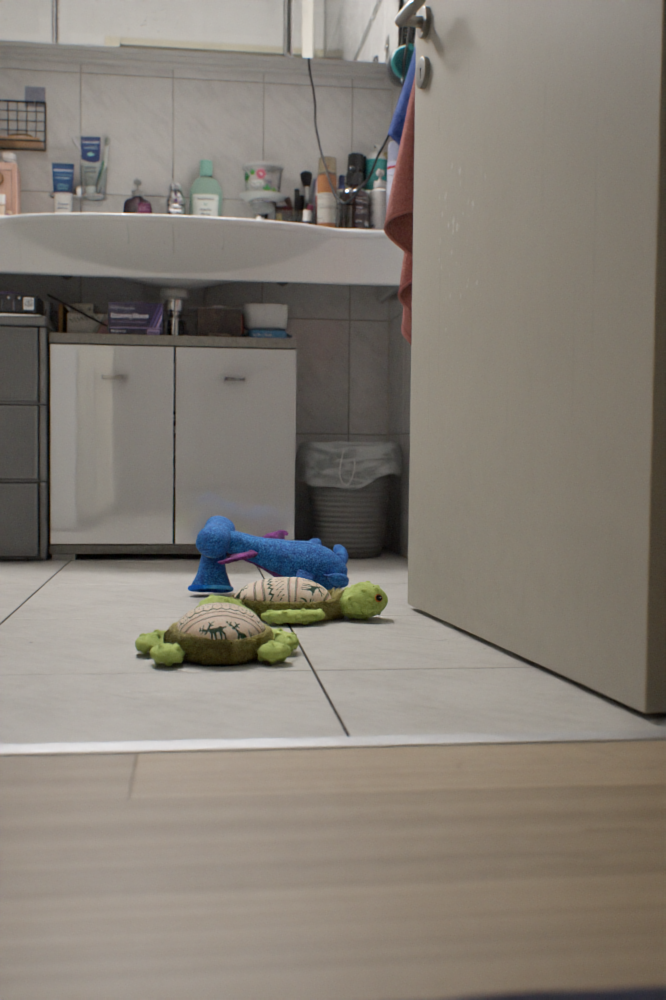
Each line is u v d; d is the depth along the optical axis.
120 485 2.766
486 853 0.778
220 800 0.889
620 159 1.219
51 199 3.052
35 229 2.691
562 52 1.362
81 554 2.914
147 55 2.988
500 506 1.558
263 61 3.028
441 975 0.596
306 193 3.091
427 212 1.873
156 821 0.837
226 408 2.791
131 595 2.118
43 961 0.607
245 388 2.795
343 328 3.176
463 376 1.703
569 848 0.790
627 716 1.189
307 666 1.443
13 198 2.886
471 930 0.653
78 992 0.573
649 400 1.158
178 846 0.785
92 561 2.739
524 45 1.475
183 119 3.088
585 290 1.301
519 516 1.492
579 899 0.700
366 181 2.788
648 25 1.160
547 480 1.405
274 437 2.811
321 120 3.138
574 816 0.860
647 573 1.163
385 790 0.920
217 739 1.075
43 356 2.701
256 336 2.894
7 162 2.905
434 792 0.916
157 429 2.771
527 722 1.157
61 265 2.735
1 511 2.692
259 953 0.620
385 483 2.895
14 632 1.681
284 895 0.701
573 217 1.332
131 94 3.066
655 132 1.146
